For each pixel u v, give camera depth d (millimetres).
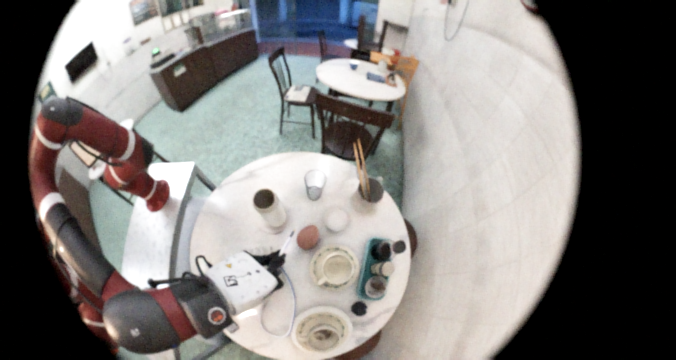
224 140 1741
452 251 426
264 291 192
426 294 424
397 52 2225
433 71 1051
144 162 383
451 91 748
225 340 510
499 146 317
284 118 1946
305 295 337
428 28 1102
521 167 189
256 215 489
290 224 472
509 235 170
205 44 2028
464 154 562
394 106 2140
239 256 248
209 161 1554
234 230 454
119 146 243
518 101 197
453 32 625
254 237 444
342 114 701
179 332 67
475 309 137
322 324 247
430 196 805
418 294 475
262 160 627
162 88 1817
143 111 2292
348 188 546
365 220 472
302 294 339
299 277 371
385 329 491
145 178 506
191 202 1105
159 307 73
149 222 522
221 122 1953
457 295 257
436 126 936
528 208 124
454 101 709
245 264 233
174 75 1775
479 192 395
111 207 1064
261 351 211
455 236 452
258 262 259
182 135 1839
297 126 1849
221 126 1901
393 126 1853
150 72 1577
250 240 437
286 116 1970
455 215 511
